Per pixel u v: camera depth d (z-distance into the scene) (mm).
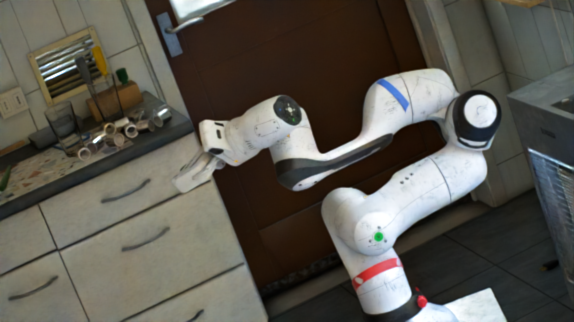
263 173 5370
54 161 4597
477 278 4994
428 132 5525
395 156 5517
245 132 3167
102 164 4433
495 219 5386
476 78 5370
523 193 5511
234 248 4643
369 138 3232
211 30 5198
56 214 4448
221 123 3206
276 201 5405
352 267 3266
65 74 4905
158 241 4562
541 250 5015
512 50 5252
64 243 4472
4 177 4553
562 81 4157
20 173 4609
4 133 4880
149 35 4957
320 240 5471
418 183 3217
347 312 5110
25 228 4426
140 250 4550
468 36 5330
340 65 5384
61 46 5081
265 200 5391
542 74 5100
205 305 4648
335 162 3212
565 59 4600
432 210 3246
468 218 5480
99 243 4506
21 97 4841
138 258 4552
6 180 4535
